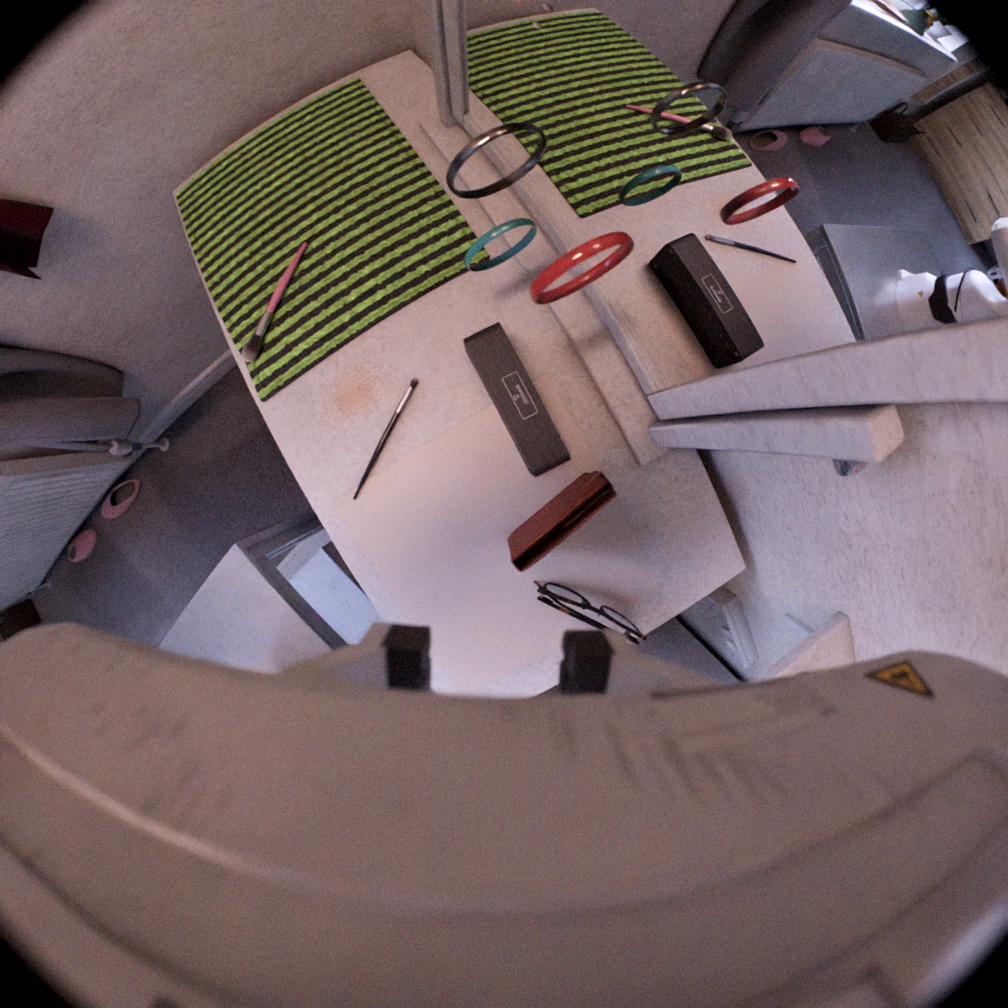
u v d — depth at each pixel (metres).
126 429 0.728
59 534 0.998
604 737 0.052
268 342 0.460
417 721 0.054
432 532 0.503
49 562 1.072
